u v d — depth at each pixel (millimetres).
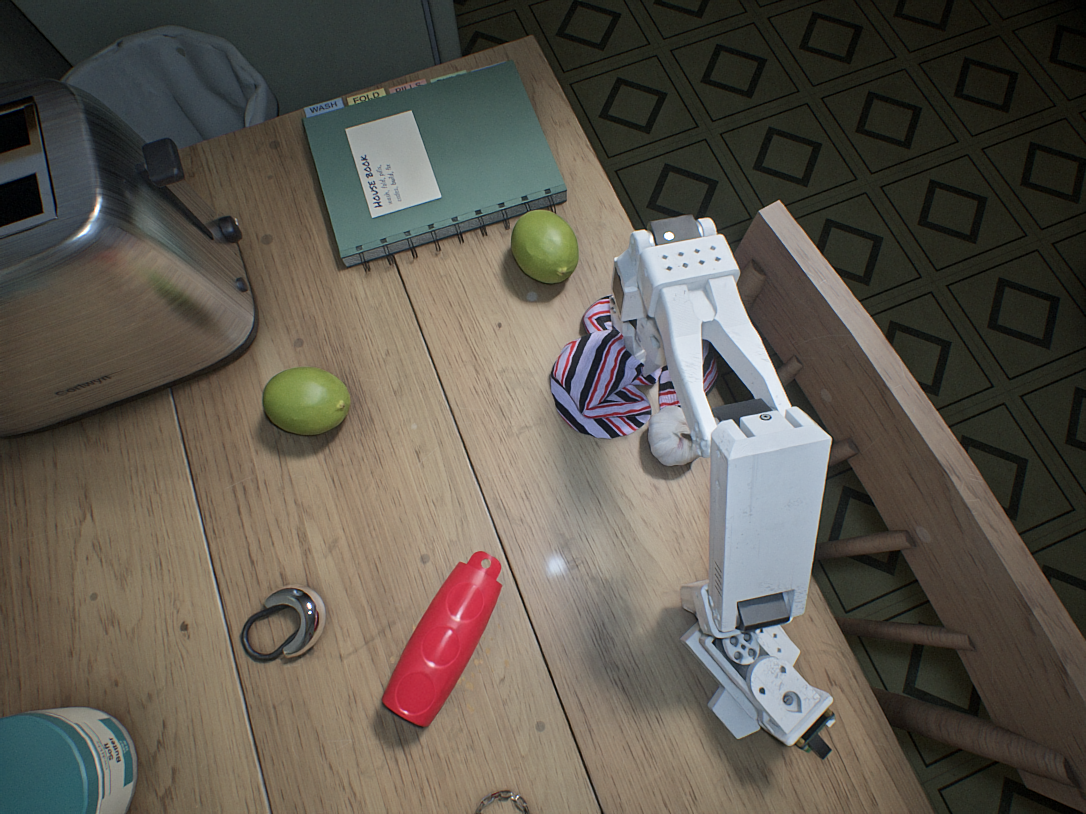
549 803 436
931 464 362
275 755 447
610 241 569
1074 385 1308
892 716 474
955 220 1429
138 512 500
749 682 393
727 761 443
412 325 546
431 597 478
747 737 448
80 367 450
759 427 285
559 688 458
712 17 1615
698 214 1440
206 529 496
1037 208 1436
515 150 578
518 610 475
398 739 449
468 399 526
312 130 587
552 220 507
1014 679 362
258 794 440
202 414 524
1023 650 347
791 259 397
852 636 1166
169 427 521
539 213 513
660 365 459
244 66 914
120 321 423
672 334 335
